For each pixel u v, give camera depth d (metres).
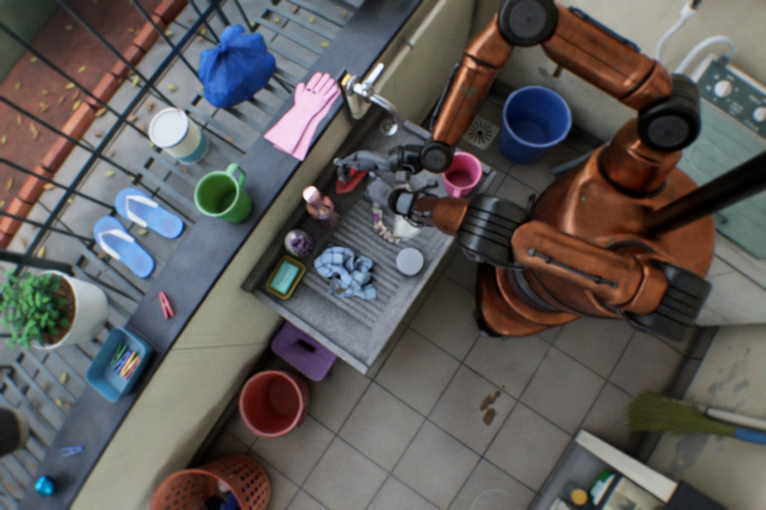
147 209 1.130
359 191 1.366
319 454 1.887
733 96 1.153
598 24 0.649
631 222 0.828
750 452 1.179
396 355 1.941
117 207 1.137
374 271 1.315
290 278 1.296
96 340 1.090
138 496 1.482
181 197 1.145
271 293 1.327
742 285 1.261
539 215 0.964
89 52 2.392
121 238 1.122
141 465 1.353
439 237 1.315
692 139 0.687
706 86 1.179
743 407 1.333
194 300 1.085
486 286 1.685
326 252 1.284
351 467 1.865
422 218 0.826
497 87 2.093
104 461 1.100
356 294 1.280
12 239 2.227
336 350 1.256
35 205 2.240
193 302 1.084
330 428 1.905
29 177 2.264
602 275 0.609
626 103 0.707
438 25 1.473
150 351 1.043
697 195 0.646
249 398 1.766
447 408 1.879
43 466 1.035
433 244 1.313
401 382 1.917
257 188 1.128
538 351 1.891
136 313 1.092
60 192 2.239
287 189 1.190
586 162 0.879
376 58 1.177
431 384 1.904
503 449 1.826
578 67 0.685
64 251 2.167
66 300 0.939
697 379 1.684
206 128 2.223
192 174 2.179
